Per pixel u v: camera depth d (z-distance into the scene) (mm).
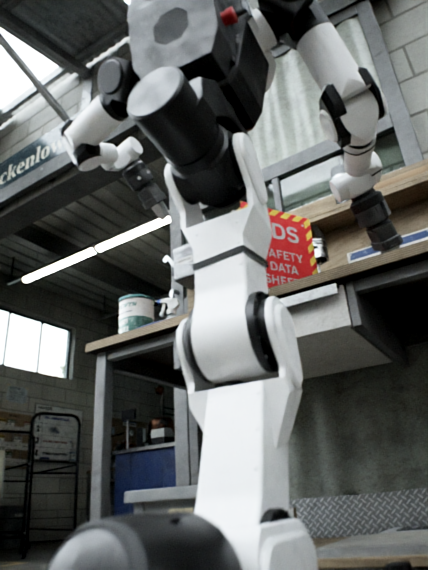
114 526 422
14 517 5235
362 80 976
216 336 770
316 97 2211
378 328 1218
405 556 881
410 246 1039
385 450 1548
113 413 7397
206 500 672
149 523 446
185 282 2048
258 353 748
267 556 508
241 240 840
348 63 977
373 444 1566
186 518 505
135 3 1004
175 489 1220
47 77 3698
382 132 1946
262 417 716
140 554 398
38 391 6342
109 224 5468
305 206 1932
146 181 1618
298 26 1003
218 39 885
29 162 3639
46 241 5530
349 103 1007
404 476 1492
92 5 3153
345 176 1246
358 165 1134
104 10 3223
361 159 1104
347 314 1097
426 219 1637
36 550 4759
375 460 1546
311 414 1727
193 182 888
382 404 1604
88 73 3582
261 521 615
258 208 886
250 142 917
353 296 1105
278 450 738
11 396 5972
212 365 782
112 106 1223
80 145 1317
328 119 1012
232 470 682
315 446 1681
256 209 873
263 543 524
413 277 1059
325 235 1836
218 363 777
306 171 2186
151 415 8145
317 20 988
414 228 1650
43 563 3494
